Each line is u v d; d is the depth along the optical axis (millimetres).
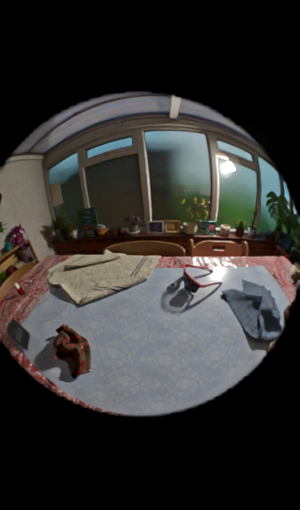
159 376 127
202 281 355
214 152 679
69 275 453
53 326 225
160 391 93
